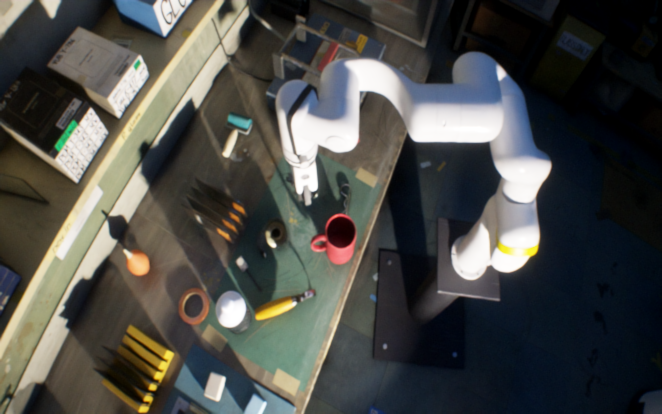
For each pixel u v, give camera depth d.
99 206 0.873
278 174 1.087
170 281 0.950
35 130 0.494
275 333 0.927
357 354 1.677
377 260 1.845
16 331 0.706
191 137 1.110
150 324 0.906
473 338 1.741
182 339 0.901
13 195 0.538
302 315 0.949
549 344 1.755
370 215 1.064
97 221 0.881
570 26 1.935
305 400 0.877
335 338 1.694
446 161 2.085
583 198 2.080
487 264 1.160
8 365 0.701
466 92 0.602
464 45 2.433
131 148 0.923
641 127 2.207
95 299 0.913
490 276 1.177
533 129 2.227
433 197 1.996
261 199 1.055
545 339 1.763
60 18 0.599
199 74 1.096
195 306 0.933
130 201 0.979
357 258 1.016
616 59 1.919
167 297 0.934
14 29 0.518
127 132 0.608
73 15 0.624
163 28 0.658
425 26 1.248
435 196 1.999
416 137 0.634
